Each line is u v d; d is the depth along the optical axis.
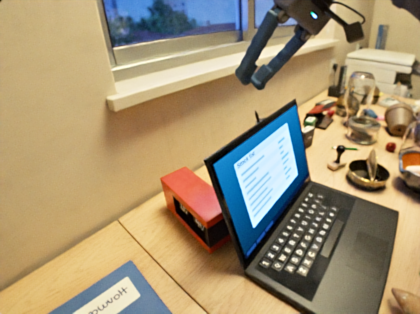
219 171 0.348
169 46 0.696
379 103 1.079
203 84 0.639
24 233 0.411
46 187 0.421
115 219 0.567
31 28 0.321
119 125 0.497
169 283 0.406
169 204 0.548
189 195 0.467
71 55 0.382
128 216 0.560
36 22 0.323
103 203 0.528
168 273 0.425
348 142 0.795
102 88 0.444
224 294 0.382
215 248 0.454
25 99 0.351
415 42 1.654
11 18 0.292
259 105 0.886
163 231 0.512
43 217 0.432
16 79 0.331
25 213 0.403
